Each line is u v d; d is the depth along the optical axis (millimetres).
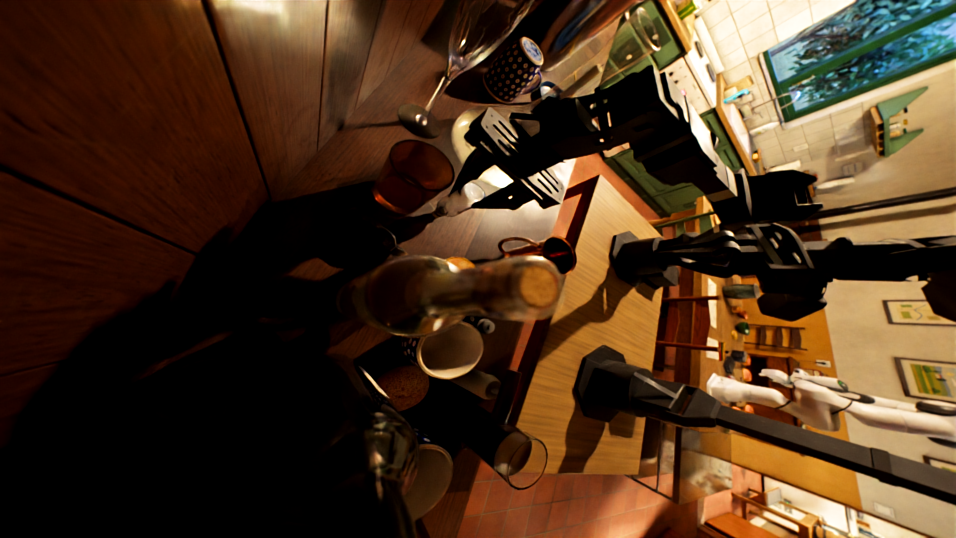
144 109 103
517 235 508
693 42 1770
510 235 497
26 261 99
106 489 206
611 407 505
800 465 2427
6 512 182
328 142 335
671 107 187
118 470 210
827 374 2583
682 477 1721
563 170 629
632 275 700
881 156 2205
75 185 98
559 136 213
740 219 326
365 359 324
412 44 410
